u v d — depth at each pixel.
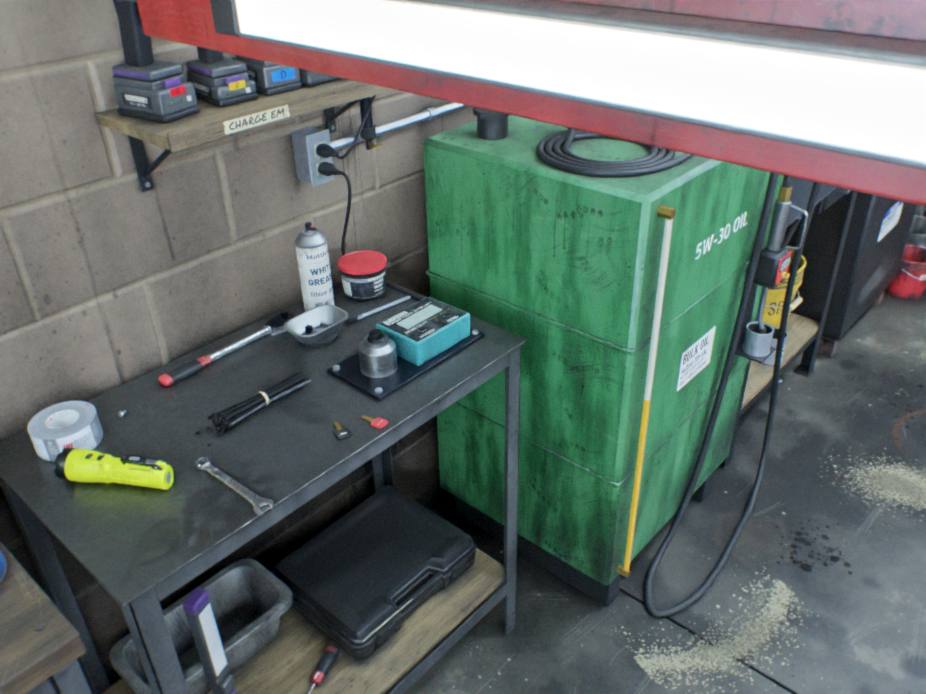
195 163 1.517
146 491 1.275
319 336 1.620
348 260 1.798
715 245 1.817
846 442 2.741
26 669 1.001
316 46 0.428
